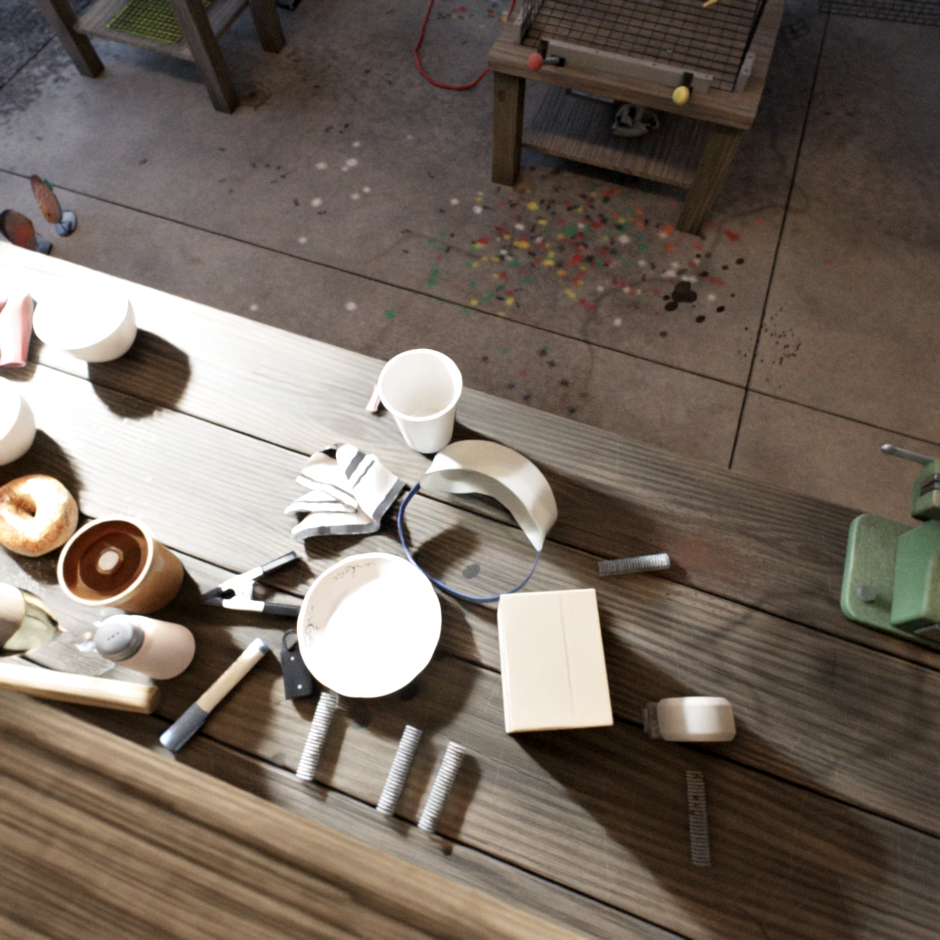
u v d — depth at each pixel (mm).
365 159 2190
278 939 135
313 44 2454
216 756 606
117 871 140
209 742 612
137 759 155
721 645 650
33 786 147
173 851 141
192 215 2081
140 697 605
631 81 1677
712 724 553
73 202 2105
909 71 2385
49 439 750
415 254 2011
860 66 2398
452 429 728
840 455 1713
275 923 136
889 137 2235
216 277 1972
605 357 1846
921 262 1996
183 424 758
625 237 2040
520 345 1864
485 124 2264
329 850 143
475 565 685
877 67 2395
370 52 2434
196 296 1940
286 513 693
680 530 702
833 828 581
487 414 764
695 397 1789
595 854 573
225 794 155
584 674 542
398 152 2204
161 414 764
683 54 1719
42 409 767
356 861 142
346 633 647
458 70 2389
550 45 1682
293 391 778
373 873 140
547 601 568
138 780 147
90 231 2051
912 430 1744
